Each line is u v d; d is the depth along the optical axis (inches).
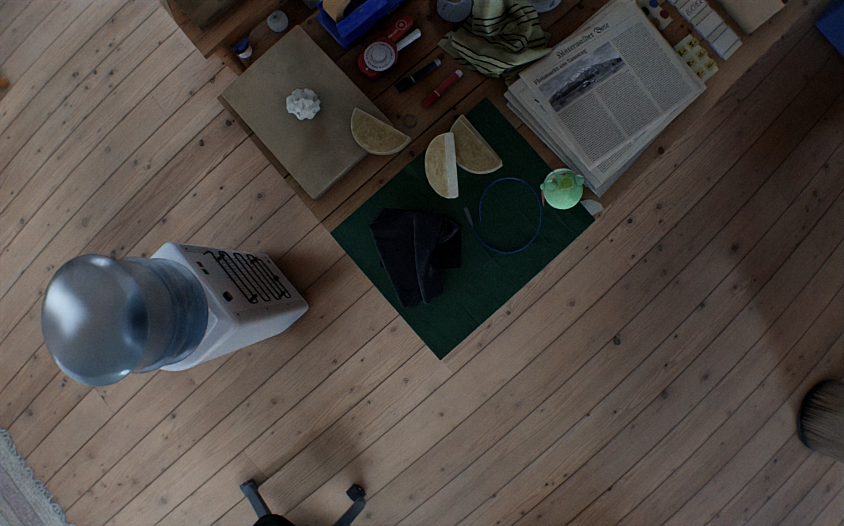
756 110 78.79
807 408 74.21
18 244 80.09
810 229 77.64
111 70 81.22
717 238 77.90
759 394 76.49
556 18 49.62
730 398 76.59
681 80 47.96
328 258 78.91
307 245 79.06
